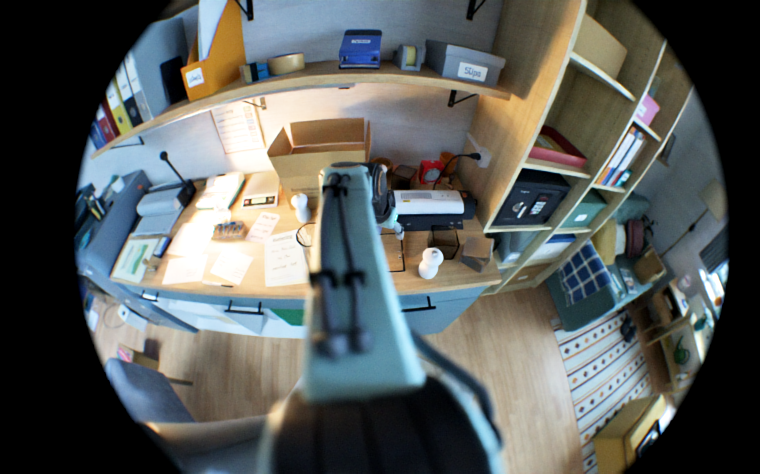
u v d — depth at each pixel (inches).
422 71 20.11
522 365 47.69
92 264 11.76
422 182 35.81
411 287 24.43
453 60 17.78
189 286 19.86
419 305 30.64
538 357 48.98
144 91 9.89
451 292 28.21
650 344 46.99
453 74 19.05
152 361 28.82
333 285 3.35
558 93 27.99
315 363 2.30
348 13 18.54
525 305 59.53
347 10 18.17
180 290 19.61
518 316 57.14
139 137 20.16
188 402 28.45
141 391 13.15
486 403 2.48
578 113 26.44
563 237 44.05
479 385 2.69
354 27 20.29
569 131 29.49
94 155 9.77
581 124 26.45
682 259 42.67
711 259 25.80
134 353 23.05
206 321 41.81
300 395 2.00
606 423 31.64
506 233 45.96
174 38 10.62
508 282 58.40
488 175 30.37
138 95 9.57
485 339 52.49
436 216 30.32
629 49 12.31
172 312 32.07
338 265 3.86
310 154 22.39
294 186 26.66
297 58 16.63
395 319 3.02
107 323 27.92
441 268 26.39
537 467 27.88
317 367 2.26
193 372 34.37
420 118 32.89
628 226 52.98
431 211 29.48
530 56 16.88
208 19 9.54
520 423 37.23
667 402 27.01
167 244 22.31
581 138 27.19
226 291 20.76
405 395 2.01
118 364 11.84
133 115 10.90
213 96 14.51
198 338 40.78
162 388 19.36
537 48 15.43
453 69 18.59
